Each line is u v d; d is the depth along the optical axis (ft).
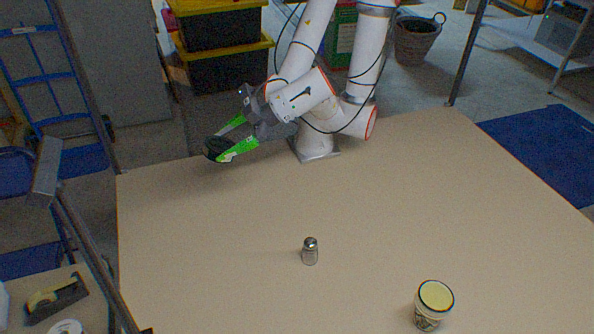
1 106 8.179
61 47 7.879
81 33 7.846
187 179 4.301
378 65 3.901
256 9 9.799
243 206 4.022
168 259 3.513
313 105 3.027
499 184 4.379
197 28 9.469
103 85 8.651
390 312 3.188
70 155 8.536
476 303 3.268
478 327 3.110
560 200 4.214
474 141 4.971
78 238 2.054
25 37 7.548
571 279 3.468
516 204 4.151
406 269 3.503
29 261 4.810
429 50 13.251
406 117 5.340
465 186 4.339
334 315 3.155
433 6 16.556
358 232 3.807
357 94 3.999
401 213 4.009
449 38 14.062
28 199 1.609
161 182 4.254
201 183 4.260
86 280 3.713
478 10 4.716
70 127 8.986
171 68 11.792
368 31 3.688
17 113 8.090
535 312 3.220
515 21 13.468
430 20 12.200
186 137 9.234
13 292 3.597
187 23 9.287
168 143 9.061
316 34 3.490
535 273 3.506
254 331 3.038
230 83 10.754
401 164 4.592
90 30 7.871
